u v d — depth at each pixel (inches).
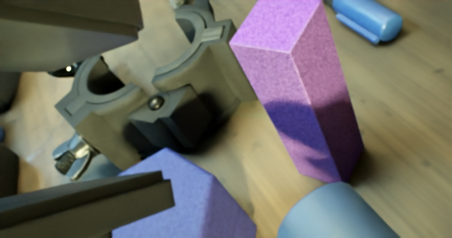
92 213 2.55
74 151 9.95
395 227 7.47
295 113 6.77
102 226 2.60
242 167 9.43
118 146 10.20
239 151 9.72
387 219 7.60
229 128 10.22
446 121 8.23
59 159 10.09
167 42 13.17
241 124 10.15
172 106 9.02
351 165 8.24
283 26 5.84
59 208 2.43
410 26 9.89
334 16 11.03
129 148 10.43
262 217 8.56
